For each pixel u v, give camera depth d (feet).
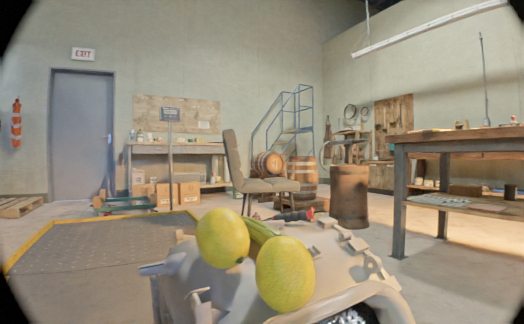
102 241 5.467
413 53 12.889
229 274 1.113
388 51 14.248
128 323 2.867
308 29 18.731
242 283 1.081
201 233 1.101
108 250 4.932
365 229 7.302
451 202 4.591
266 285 0.924
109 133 12.931
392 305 1.135
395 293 1.151
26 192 10.595
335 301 1.007
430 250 5.420
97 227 6.594
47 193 11.096
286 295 0.894
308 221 1.718
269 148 17.256
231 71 15.763
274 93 17.360
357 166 7.312
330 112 18.746
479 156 8.787
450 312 3.083
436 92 11.953
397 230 5.112
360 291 1.083
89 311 2.964
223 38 15.436
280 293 0.896
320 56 19.352
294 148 18.302
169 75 13.921
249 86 16.406
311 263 0.979
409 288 3.850
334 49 18.154
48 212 9.194
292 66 18.061
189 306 1.013
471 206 4.070
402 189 5.027
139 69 13.117
